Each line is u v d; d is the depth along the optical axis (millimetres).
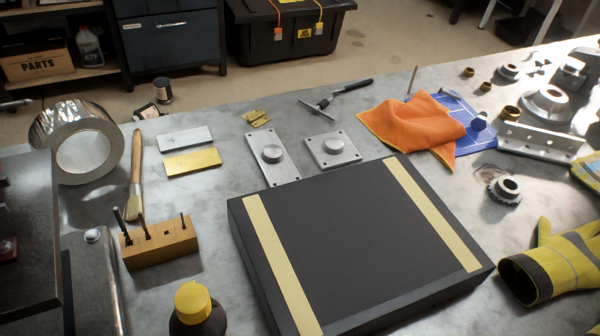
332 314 465
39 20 2098
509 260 588
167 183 646
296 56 2542
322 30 2471
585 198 706
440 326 523
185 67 2246
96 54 2044
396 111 824
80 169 617
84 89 2201
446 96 877
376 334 509
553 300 562
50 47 1938
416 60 2717
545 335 526
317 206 572
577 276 554
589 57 888
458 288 525
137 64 2090
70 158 628
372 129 779
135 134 696
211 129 742
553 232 647
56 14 1793
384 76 913
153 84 2080
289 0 2330
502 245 620
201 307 361
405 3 3330
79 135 702
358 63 2625
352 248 529
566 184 726
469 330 522
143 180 646
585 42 1133
